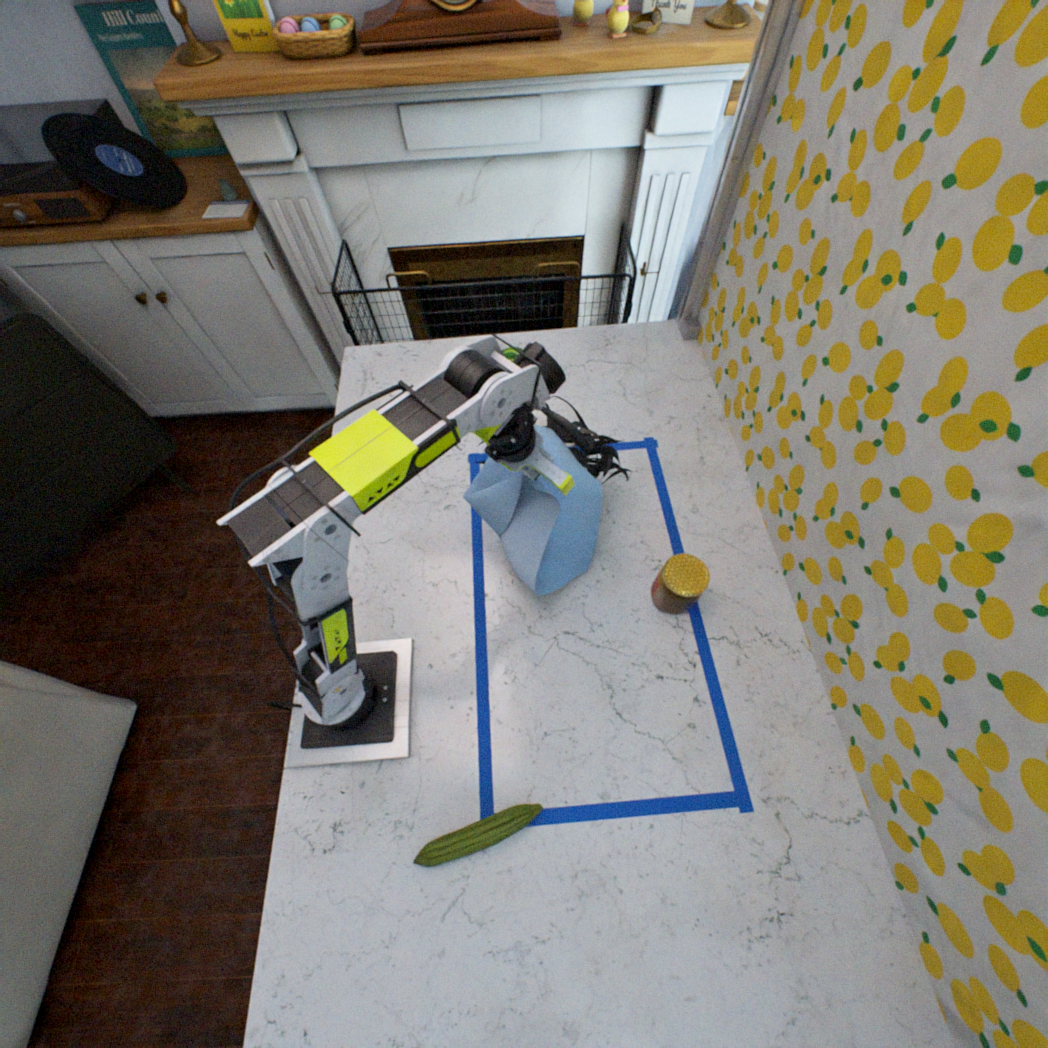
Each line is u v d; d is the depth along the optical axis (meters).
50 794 1.121
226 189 1.302
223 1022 1.119
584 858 0.659
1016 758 0.457
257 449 1.928
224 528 1.758
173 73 0.951
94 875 1.265
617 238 1.431
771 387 0.830
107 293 1.466
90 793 1.222
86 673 1.522
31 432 1.318
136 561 1.707
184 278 1.434
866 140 0.576
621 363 1.102
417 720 0.752
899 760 0.607
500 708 0.756
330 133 1.128
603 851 0.662
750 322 0.882
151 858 1.278
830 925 0.615
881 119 0.551
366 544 0.904
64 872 1.146
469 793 0.702
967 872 0.522
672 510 0.913
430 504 0.941
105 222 1.293
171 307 1.509
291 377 1.799
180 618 1.598
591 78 0.988
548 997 0.593
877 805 0.654
